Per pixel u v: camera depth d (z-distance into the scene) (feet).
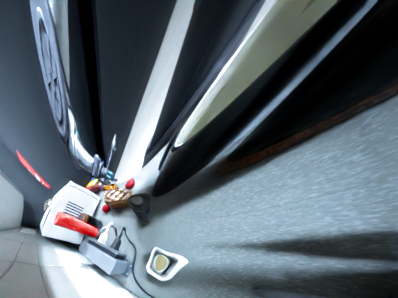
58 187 4.055
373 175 0.464
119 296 0.809
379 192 0.455
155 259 0.704
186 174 0.613
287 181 0.503
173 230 0.610
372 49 0.422
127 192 0.787
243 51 0.544
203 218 0.552
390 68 0.440
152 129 3.595
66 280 0.747
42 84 3.239
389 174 0.458
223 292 0.494
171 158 0.567
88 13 3.674
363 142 0.485
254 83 0.474
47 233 1.258
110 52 3.344
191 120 0.578
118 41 3.417
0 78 2.925
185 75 1.110
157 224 0.727
